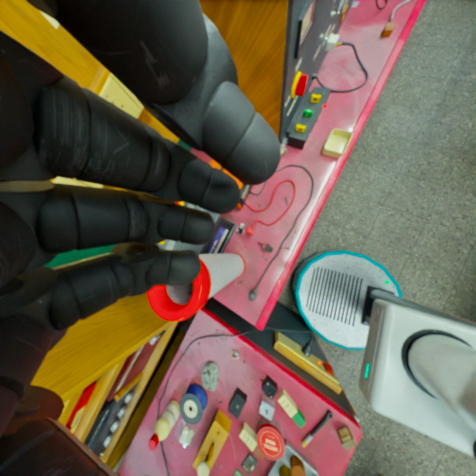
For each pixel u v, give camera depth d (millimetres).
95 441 447
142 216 58
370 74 538
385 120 1271
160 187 52
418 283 1069
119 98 357
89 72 322
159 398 617
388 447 992
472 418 279
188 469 552
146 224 61
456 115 1151
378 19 559
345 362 1111
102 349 318
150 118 468
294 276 1192
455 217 1069
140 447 608
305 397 494
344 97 550
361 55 556
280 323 883
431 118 1189
